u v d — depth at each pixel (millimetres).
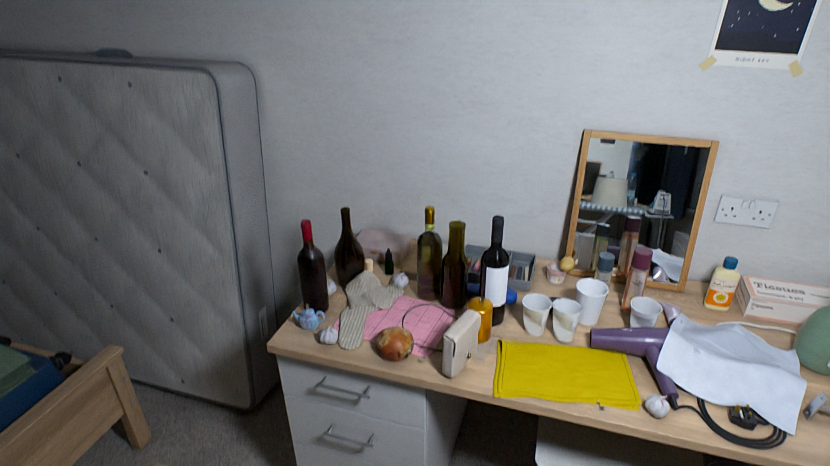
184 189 1772
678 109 1431
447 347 1226
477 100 1590
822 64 1284
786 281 1501
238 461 1934
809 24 1253
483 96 1578
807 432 1125
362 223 1943
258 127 1824
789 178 1428
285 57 1718
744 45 1314
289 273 2182
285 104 1802
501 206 1735
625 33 1383
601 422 1162
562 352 1348
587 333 1416
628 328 1330
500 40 1487
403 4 1522
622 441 1464
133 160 1805
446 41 1535
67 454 1676
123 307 2090
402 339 1321
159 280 1967
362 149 1794
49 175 1946
